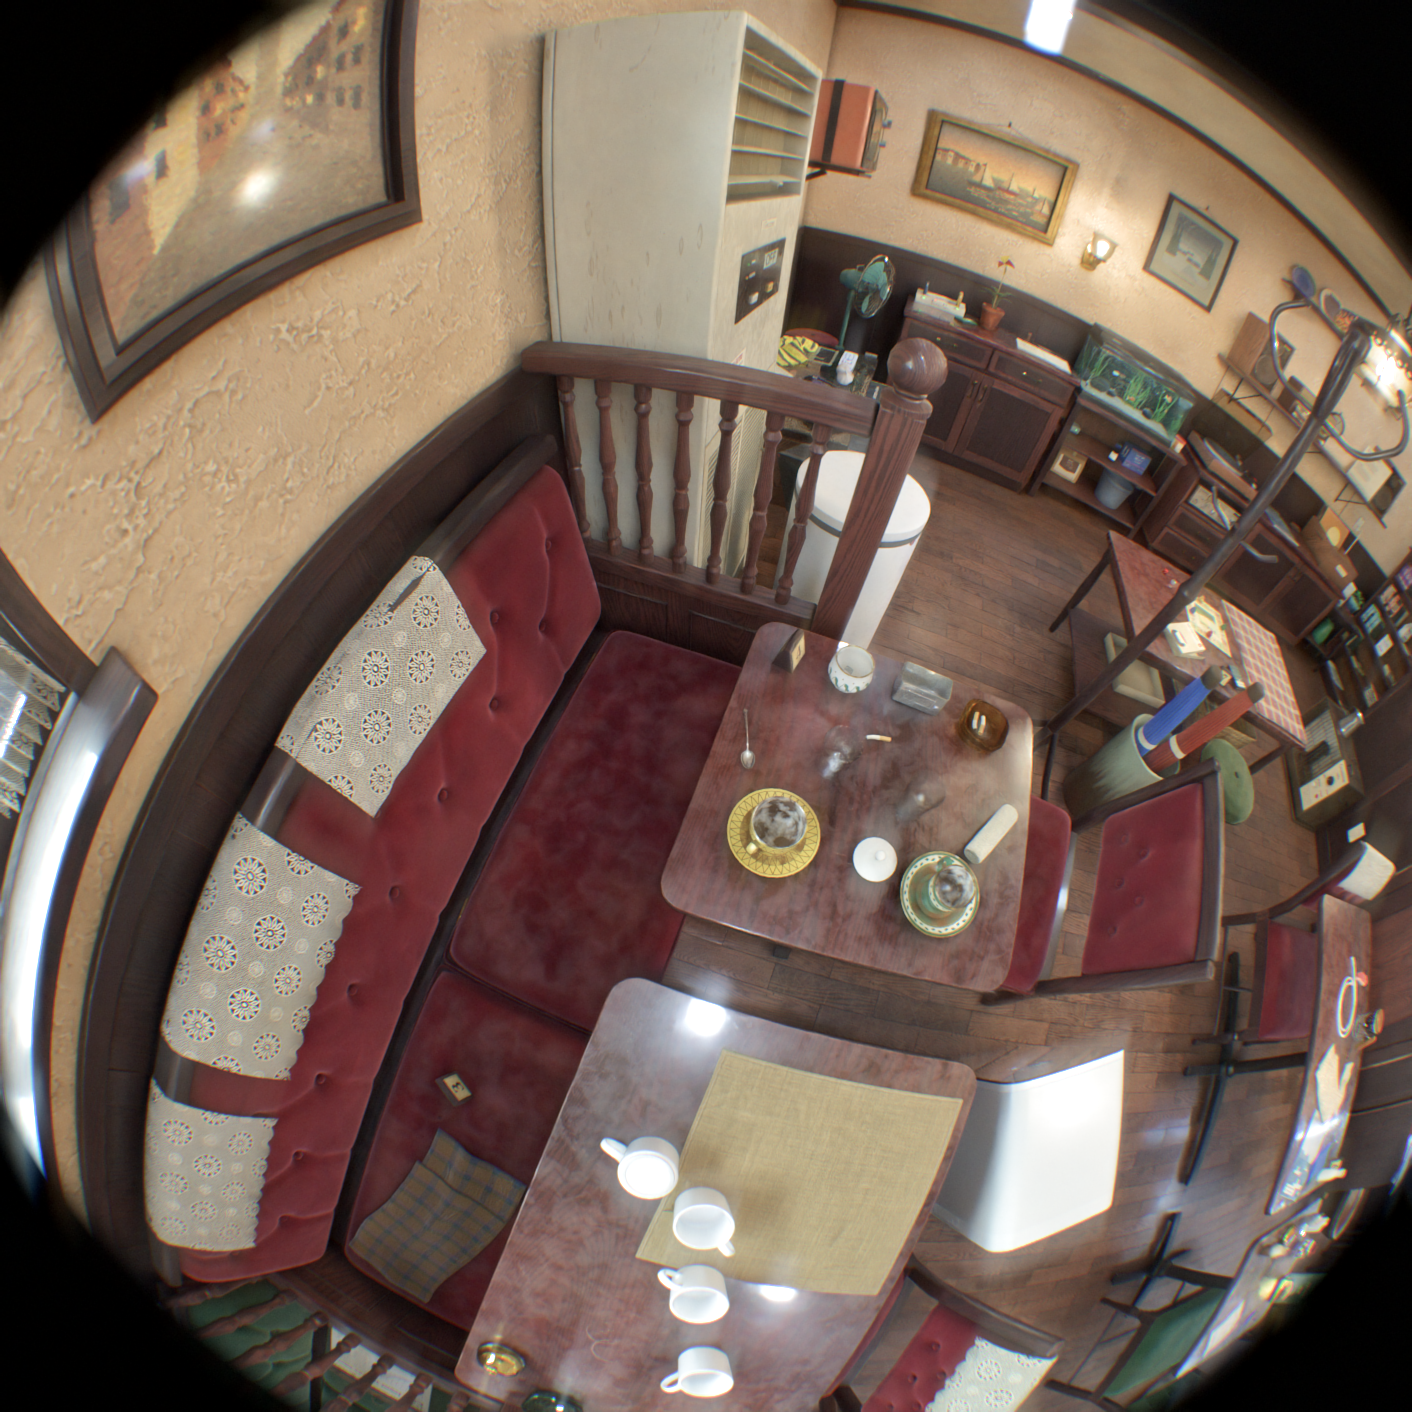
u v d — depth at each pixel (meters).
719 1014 0.688
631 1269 0.452
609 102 0.384
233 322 0.258
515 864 0.978
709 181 0.502
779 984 1.280
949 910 0.729
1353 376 0.865
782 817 0.831
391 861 0.710
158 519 0.284
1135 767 1.263
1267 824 1.606
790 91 0.546
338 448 0.505
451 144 0.336
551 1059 0.796
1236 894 1.430
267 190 0.171
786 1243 0.493
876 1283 0.443
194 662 0.391
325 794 0.571
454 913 0.969
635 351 0.731
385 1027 0.707
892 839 0.844
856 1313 0.408
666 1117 0.600
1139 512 2.452
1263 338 1.091
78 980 0.186
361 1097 0.626
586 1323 0.376
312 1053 0.523
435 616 0.719
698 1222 0.505
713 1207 0.470
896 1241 0.489
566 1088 0.771
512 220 0.545
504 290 0.638
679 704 1.190
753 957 1.313
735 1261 0.473
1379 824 1.079
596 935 0.928
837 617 1.055
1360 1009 0.552
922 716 0.969
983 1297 0.712
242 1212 0.259
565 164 0.492
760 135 0.587
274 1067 0.435
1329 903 0.768
